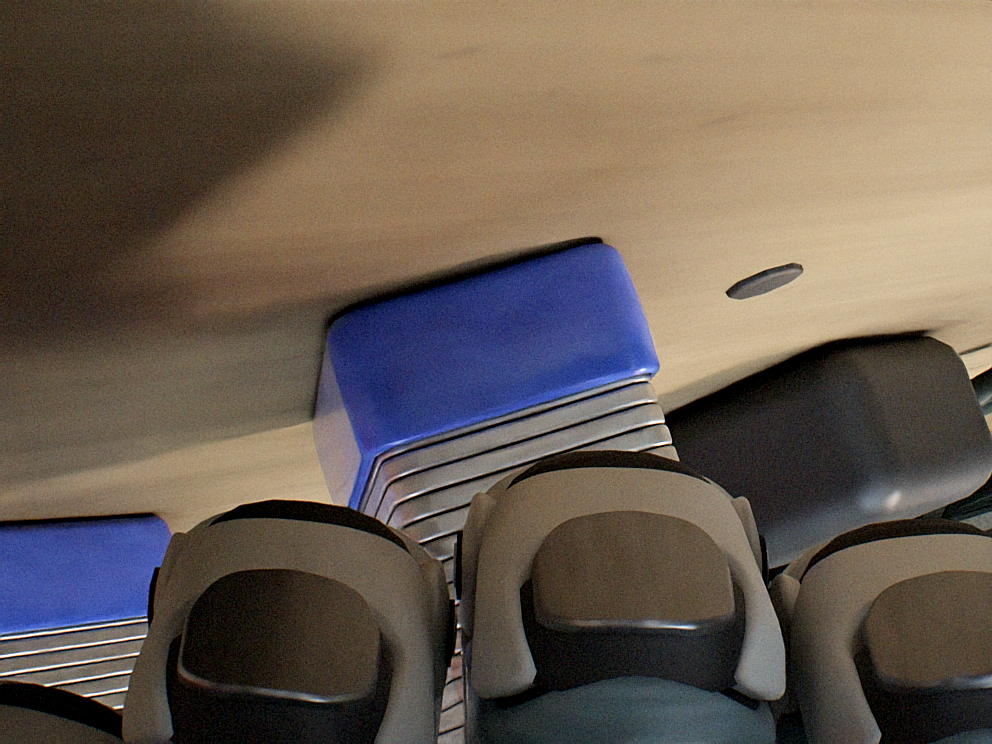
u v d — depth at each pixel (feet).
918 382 0.830
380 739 0.239
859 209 0.565
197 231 0.365
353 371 0.455
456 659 0.440
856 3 0.375
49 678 0.558
